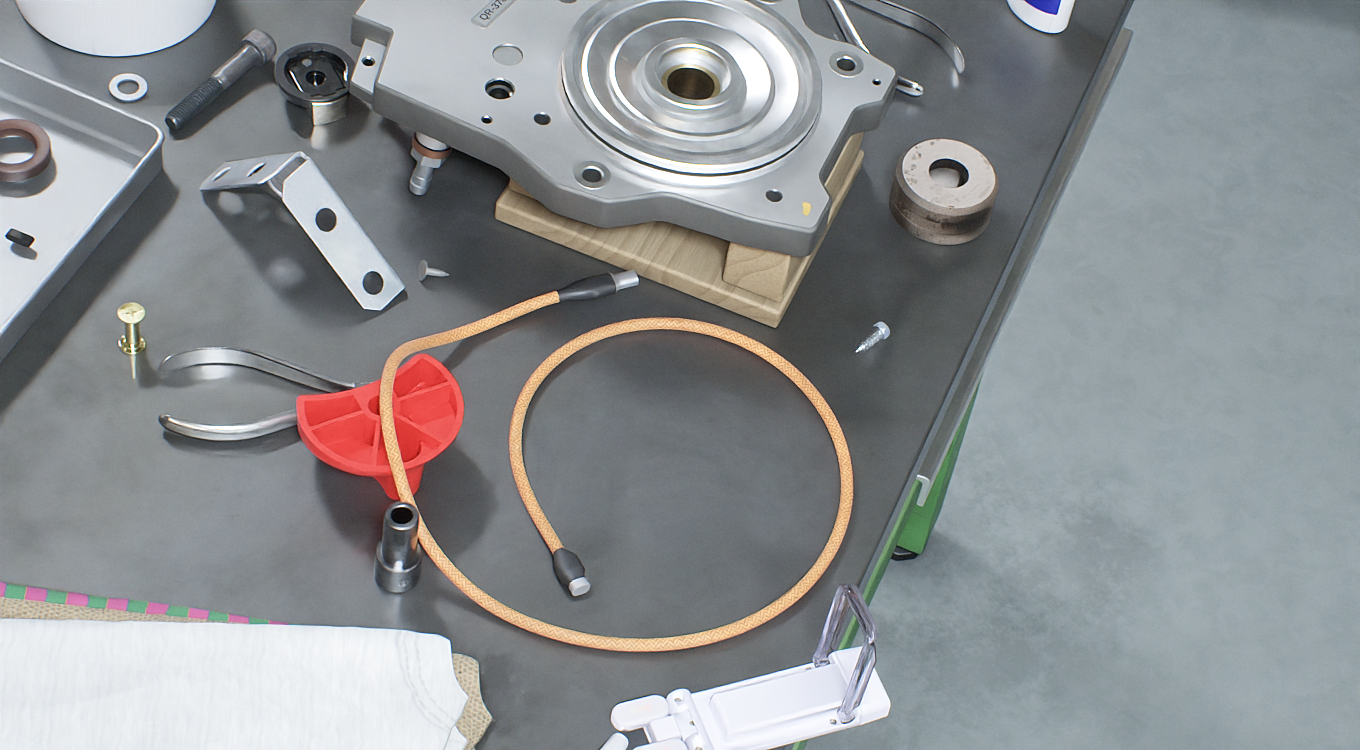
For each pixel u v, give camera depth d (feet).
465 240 4.507
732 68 4.457
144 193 4.478
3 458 4.121
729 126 4.393
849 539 4.237
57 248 4.378
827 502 4.275
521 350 4.381
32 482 4.101
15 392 4.199
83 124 4.536
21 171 4.426
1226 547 7.801
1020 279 5.455
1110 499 7.852
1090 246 8.451
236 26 4.738
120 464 4.142
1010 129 4.834
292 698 3.879
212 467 4.161
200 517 4.102
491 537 4.150
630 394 4.355
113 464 4.141
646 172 4.330
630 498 4.229
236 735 3.830
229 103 4.625
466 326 4.364
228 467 4.165
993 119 4.843
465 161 4.615
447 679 3.947
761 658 4.080
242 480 4.154
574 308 4.449
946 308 4.555
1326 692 7.537
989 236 4.669
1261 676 7.541
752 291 4.460
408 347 4.241
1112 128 8.783
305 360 4.311
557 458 4.258
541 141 4.341
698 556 4.179
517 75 4.422
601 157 4.339
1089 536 7.760
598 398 4.342
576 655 4.041
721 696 3.985
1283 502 7.929
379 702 3.893
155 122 4.577
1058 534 7.750
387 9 4.472
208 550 4.068
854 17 4.957
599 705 3.993
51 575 4.005
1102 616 7.594
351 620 4.026
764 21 4.553
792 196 4.345
